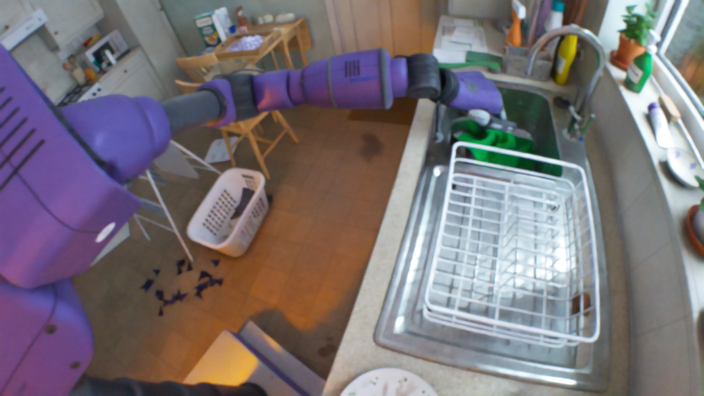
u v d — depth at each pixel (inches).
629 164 20.43
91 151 10.06
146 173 58.99
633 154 19.82
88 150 9.92
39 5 56.71
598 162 25.36
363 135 86.23
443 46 43.27
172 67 108.15
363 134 86.49
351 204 72.37
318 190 76.88
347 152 83.18
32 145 6.44
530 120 36.65
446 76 24.11
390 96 23.66
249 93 25.65
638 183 18.72
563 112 30.44
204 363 44.36
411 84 22.96
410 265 23.46
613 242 20.24
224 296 63.53
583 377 15.14
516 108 36.54
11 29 48.63
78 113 10.05
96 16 77.79
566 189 24.35
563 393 15.06
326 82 23.66
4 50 5.83
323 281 61.87
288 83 25.11
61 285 10.44
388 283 23.02
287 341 55.34
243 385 41.17
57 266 7.84
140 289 68.33
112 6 77.12
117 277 72.03
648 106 18.63
